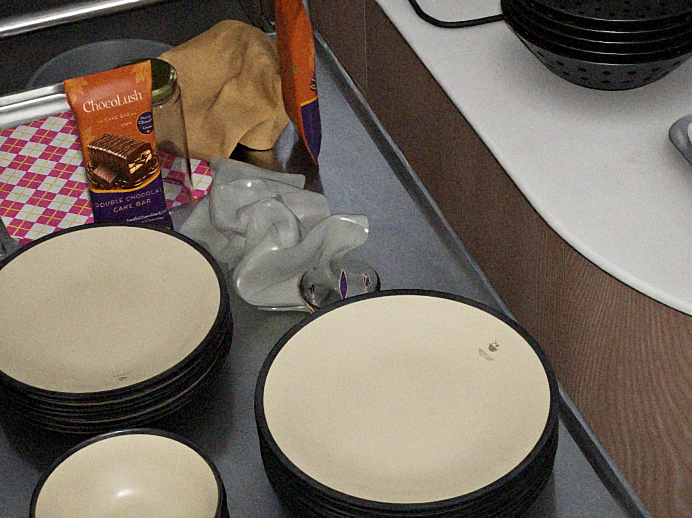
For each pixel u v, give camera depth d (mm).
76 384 1210
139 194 1372
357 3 1791
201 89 1600
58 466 1090
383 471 1123
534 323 1514
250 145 1529
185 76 1616
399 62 1700
